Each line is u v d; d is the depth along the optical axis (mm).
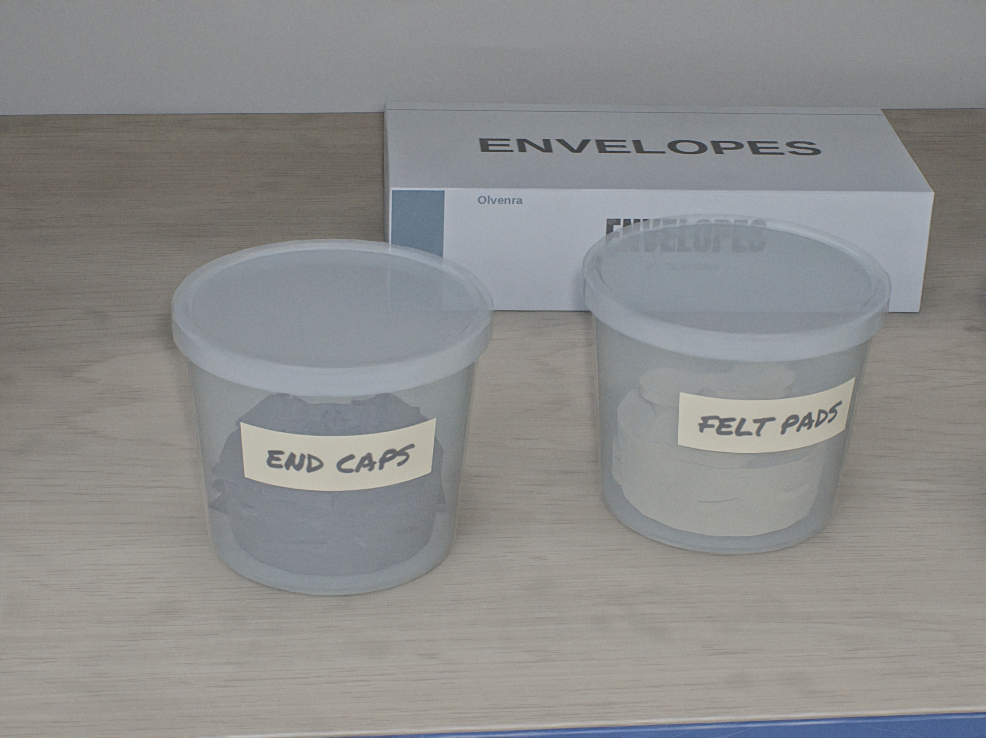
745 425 814
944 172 1217
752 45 1305
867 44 1313
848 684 770
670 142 1070
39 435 912
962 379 988
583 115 1100
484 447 916
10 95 1267
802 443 825
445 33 1281
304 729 736
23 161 1186
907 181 1034
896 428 943
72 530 845
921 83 1327
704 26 1297
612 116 1100
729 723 749
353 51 1279
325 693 755
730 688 765
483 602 809
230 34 1267
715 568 836
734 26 1299
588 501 878
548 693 759
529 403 953
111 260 1073
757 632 798
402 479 791
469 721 743
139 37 1261
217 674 763
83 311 1020
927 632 801
